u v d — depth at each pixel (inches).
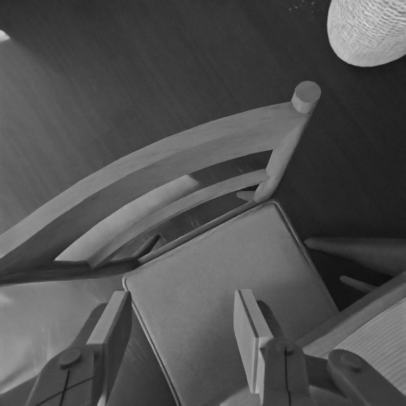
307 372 3.21
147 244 33.22
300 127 11.12
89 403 2.37
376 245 23.06
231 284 23.99
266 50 45.47
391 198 42.65
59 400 2.63
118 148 44.17
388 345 12.54
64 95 45.24
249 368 3.81
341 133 43.82
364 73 44.77
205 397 23.09
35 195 43.61
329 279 41.56
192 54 45.60
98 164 43.95
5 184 43.86
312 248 39.58
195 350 23.24
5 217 43.33
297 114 10.08
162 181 13.13
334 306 23.86
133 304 24.16
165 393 40.31
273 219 24.53
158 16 46.39
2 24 46.30
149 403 40.23
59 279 14.47
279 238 24.25
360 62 41.35
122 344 4.16
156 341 23.65
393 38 36.90
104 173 9.97
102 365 3.38
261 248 24.13
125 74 45.44
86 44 46.07
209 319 23.52
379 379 3.01
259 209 24.87
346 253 27.92
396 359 12.49
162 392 40.33
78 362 2.99
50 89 45.37
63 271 14.47
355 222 42.36
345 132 43.83
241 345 4.37
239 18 46.12
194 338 23.31
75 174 43.85
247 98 44.67
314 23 45.78
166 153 10.01
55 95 45.26
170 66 45.45
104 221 43.01
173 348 23.38
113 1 46.70
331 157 43.45
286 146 12.89
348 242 28.43
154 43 45.92
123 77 45.39
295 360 3.12
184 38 45.92
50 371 2.92
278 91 44.70
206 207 42.97
